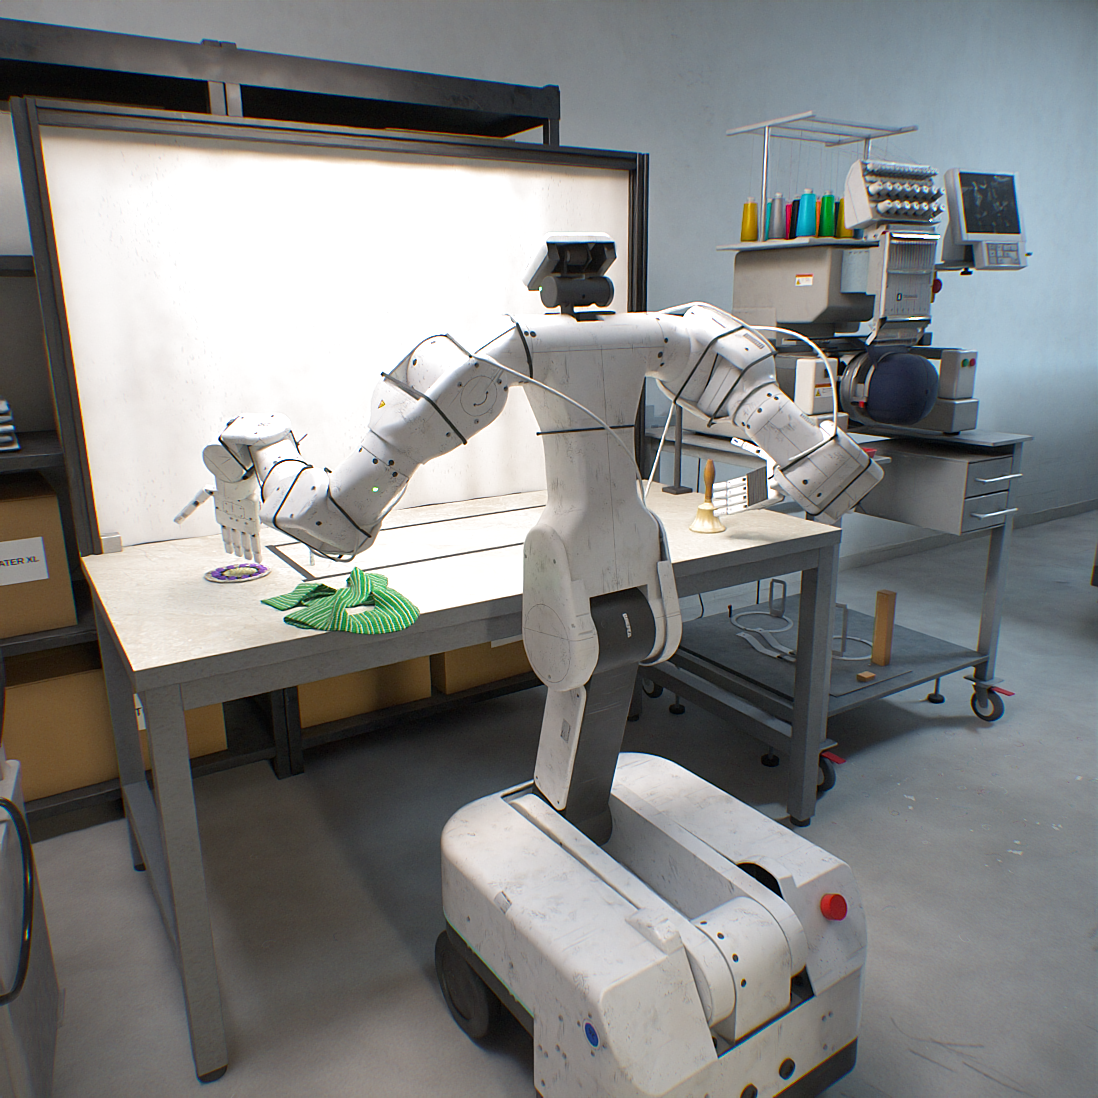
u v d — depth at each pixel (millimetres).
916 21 3816
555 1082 1309
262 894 1997
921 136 3982
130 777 2023
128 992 1716
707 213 3449
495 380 1260
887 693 2474
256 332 2020
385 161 2089
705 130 3361
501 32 2862
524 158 2218
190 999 1462
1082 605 3790
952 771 2477
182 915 1424
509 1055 1561
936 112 4000
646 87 3187
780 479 1426
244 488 1589
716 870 1432
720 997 1245
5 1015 1260
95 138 1783
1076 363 5035
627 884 1398
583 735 1500
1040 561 4426
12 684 2131
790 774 2218
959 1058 1542
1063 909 1913
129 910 1950
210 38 2435
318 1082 1512
